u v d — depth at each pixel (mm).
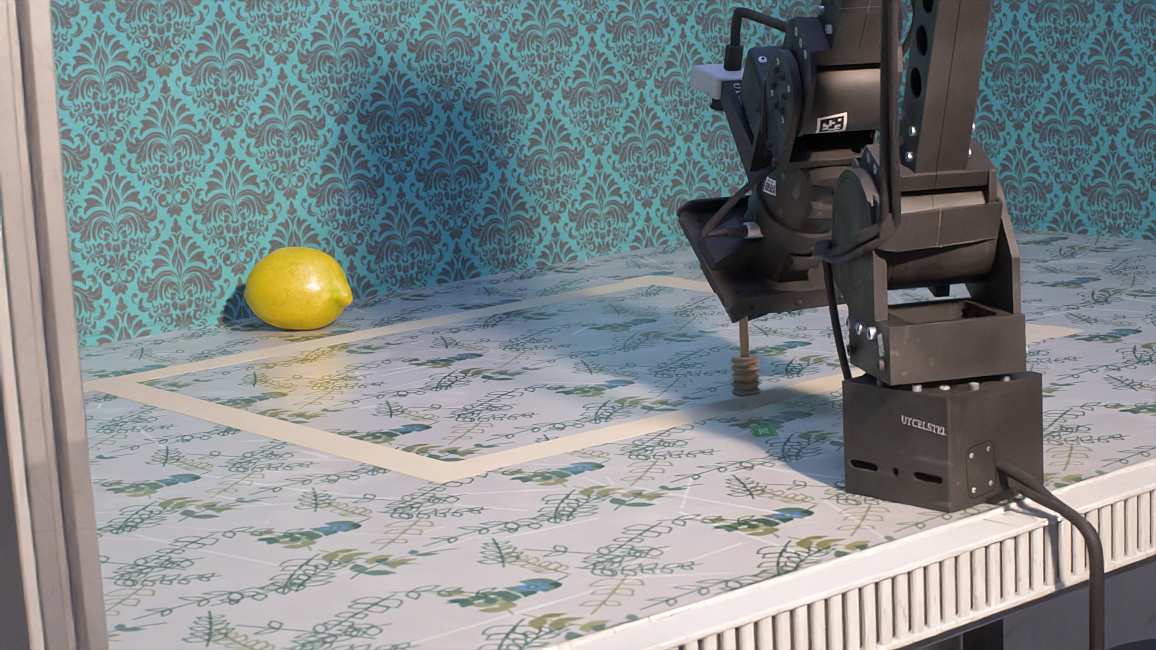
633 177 2387
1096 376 1645
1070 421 1509
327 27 2132
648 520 1325
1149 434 1459
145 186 2028
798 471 1419
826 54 1441
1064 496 1333
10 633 942
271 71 2098
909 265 1326
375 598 1199
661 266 2276
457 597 1193
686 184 2435
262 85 2094
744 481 1402
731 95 1611
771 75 1497
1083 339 1785
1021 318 1314
